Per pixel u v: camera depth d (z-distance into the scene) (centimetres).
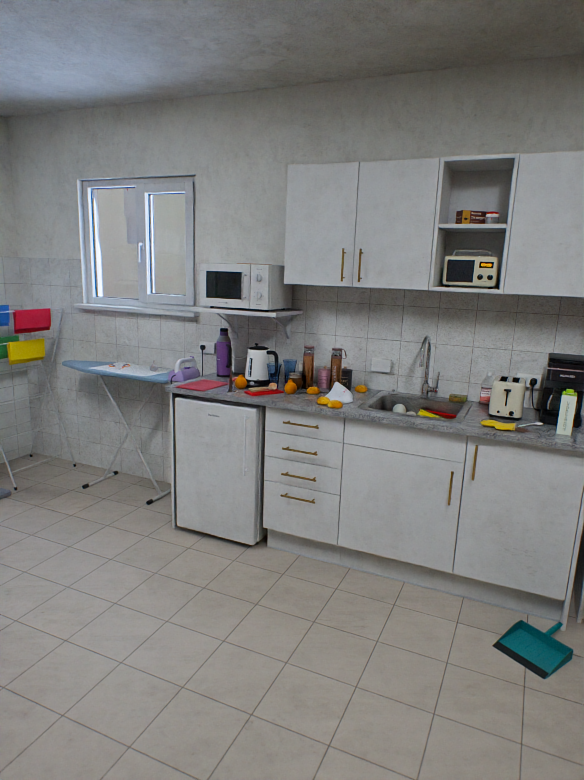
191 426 310.6
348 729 192.3
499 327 290.6
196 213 352.1
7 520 338.0
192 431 311.0
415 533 271.1
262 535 318.8
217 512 314.9
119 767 174.6
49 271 413.3
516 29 230.6
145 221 372.2
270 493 301.7
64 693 203.8
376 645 236.3
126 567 290.2
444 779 174.5
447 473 258.6
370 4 213.7
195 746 183.2
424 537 269.6
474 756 183.2
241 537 311.3
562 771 178.8
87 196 390.7
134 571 286.7
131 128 359.7
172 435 322.0
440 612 261.1
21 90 336.8
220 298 314.3
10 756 177.1
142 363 393.8
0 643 229.2
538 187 243.5
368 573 292.9
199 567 292.8
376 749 184.6
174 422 321.6
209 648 230.7
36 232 411.1
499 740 189.9
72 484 396.6
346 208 280.5
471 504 256.7
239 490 305.6
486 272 268.3
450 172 276.5
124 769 173.9
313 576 288.1
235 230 343.0
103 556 300.4
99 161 375.2
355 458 276.6
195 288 368.6
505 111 270.1
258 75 296.1
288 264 299.5
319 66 280.0
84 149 378.4
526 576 252.7
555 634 247.9
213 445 306.9
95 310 402.2
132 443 412.5
